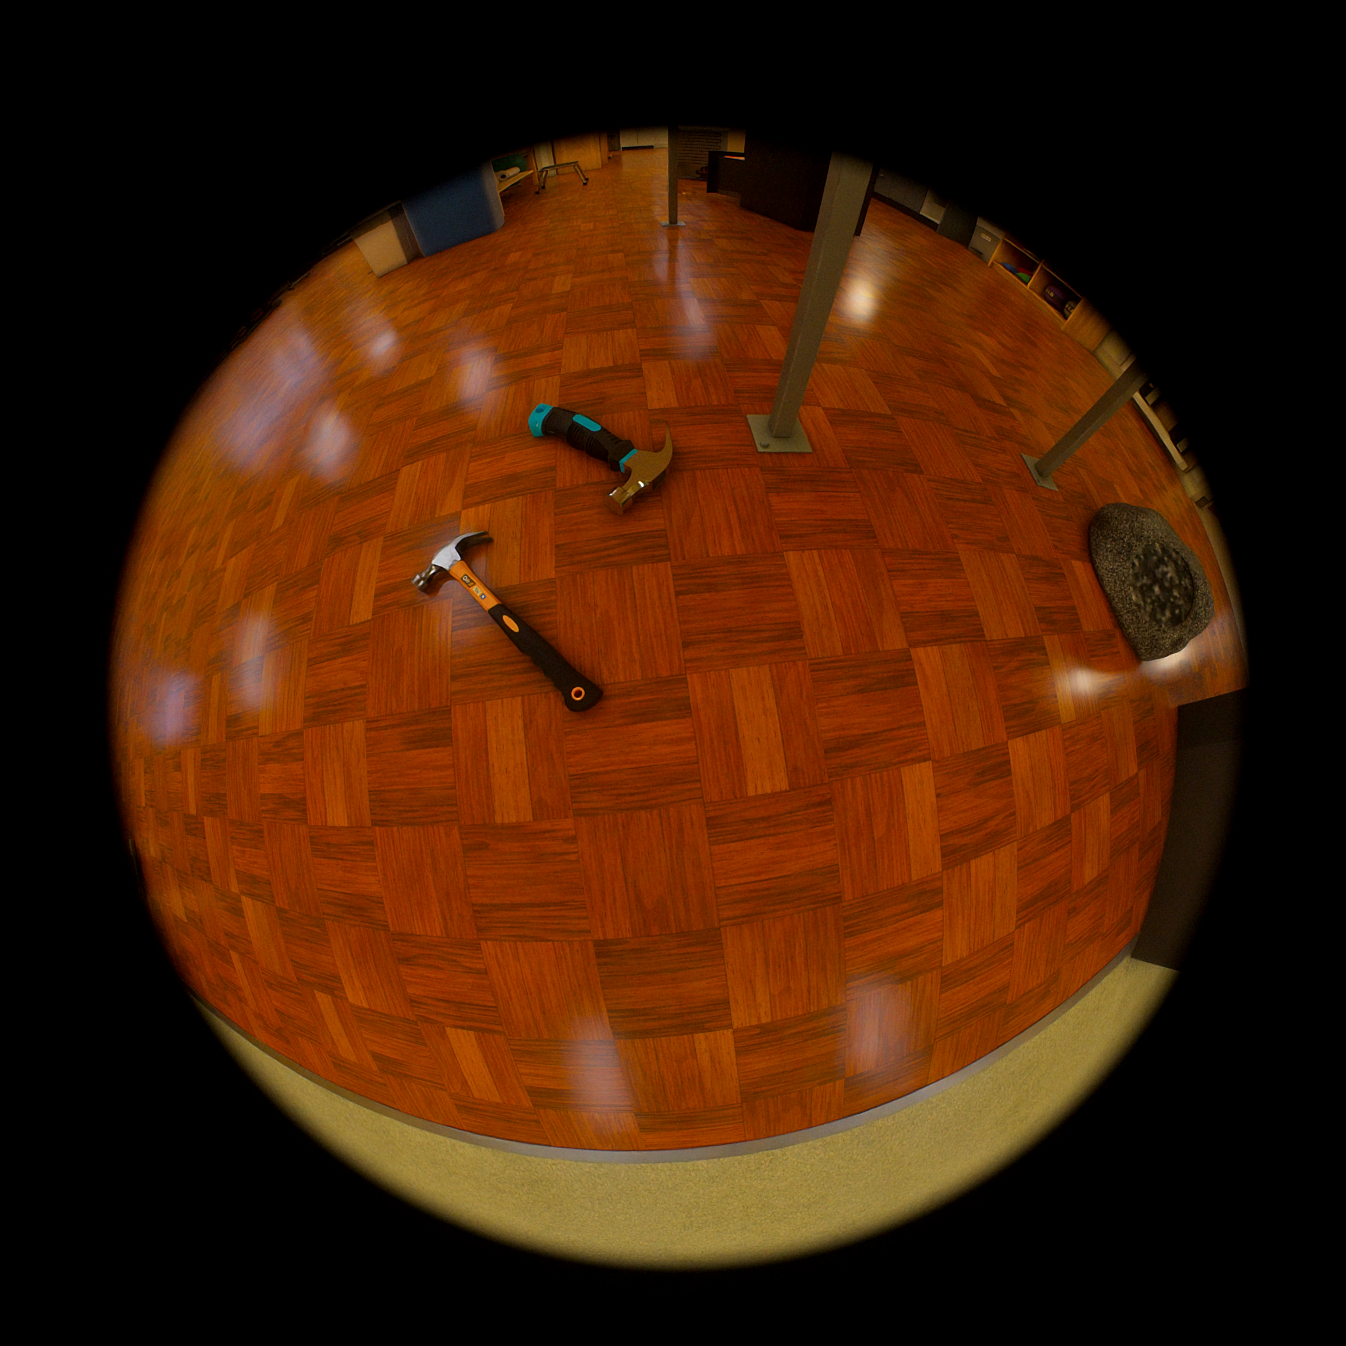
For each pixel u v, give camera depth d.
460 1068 0.370
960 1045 0.375
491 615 0.468
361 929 0.407
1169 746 0.458
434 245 0.787
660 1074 0.382
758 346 0.596
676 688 0.472
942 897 0.425
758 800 0.450
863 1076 0.374
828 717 0.467
